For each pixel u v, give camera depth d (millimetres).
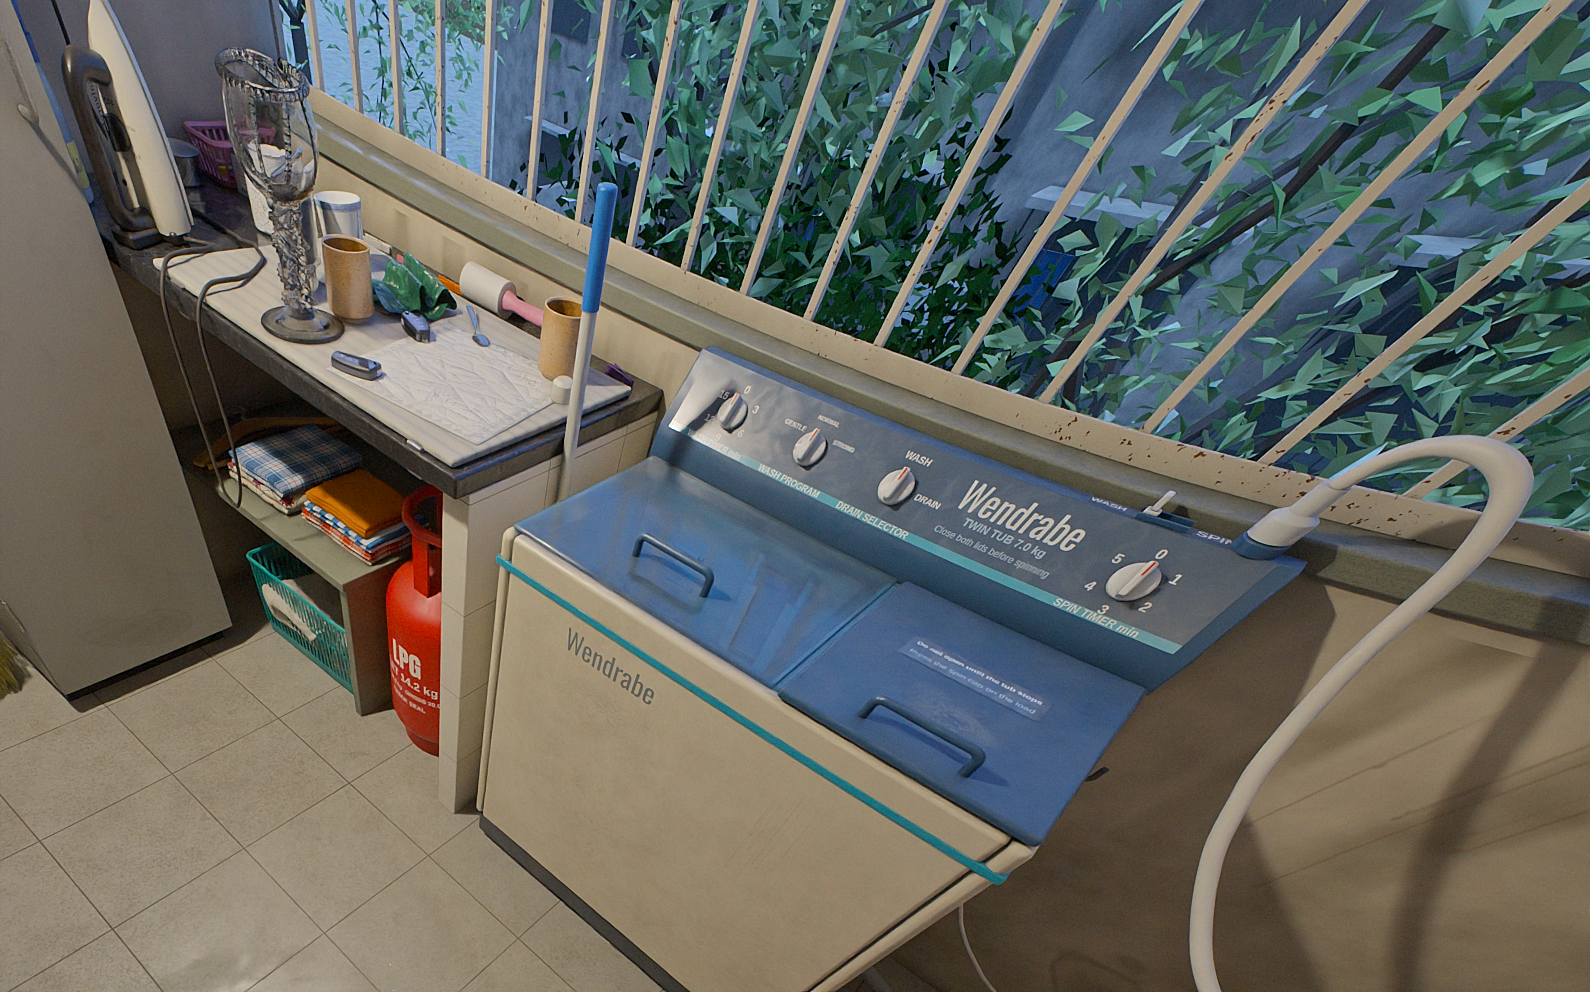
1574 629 758
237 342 1131
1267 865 999
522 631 1062
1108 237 3116
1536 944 905
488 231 1246
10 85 1078
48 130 1120
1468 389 3555
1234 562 817
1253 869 1011
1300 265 768
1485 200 3981
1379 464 742
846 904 912
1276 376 4271
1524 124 2768
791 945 1037
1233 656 898
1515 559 787
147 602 1642
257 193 1314
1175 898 1092
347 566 1493
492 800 1454
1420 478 3297
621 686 974
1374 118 2963
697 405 1069
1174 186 4858
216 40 1426
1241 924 1060
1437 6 3273
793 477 1012
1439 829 888
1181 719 961
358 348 1112
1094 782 1068
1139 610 851
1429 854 905
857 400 990
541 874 1505
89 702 1736
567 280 1189
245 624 1973
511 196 1242
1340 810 924
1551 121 2755
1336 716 878
